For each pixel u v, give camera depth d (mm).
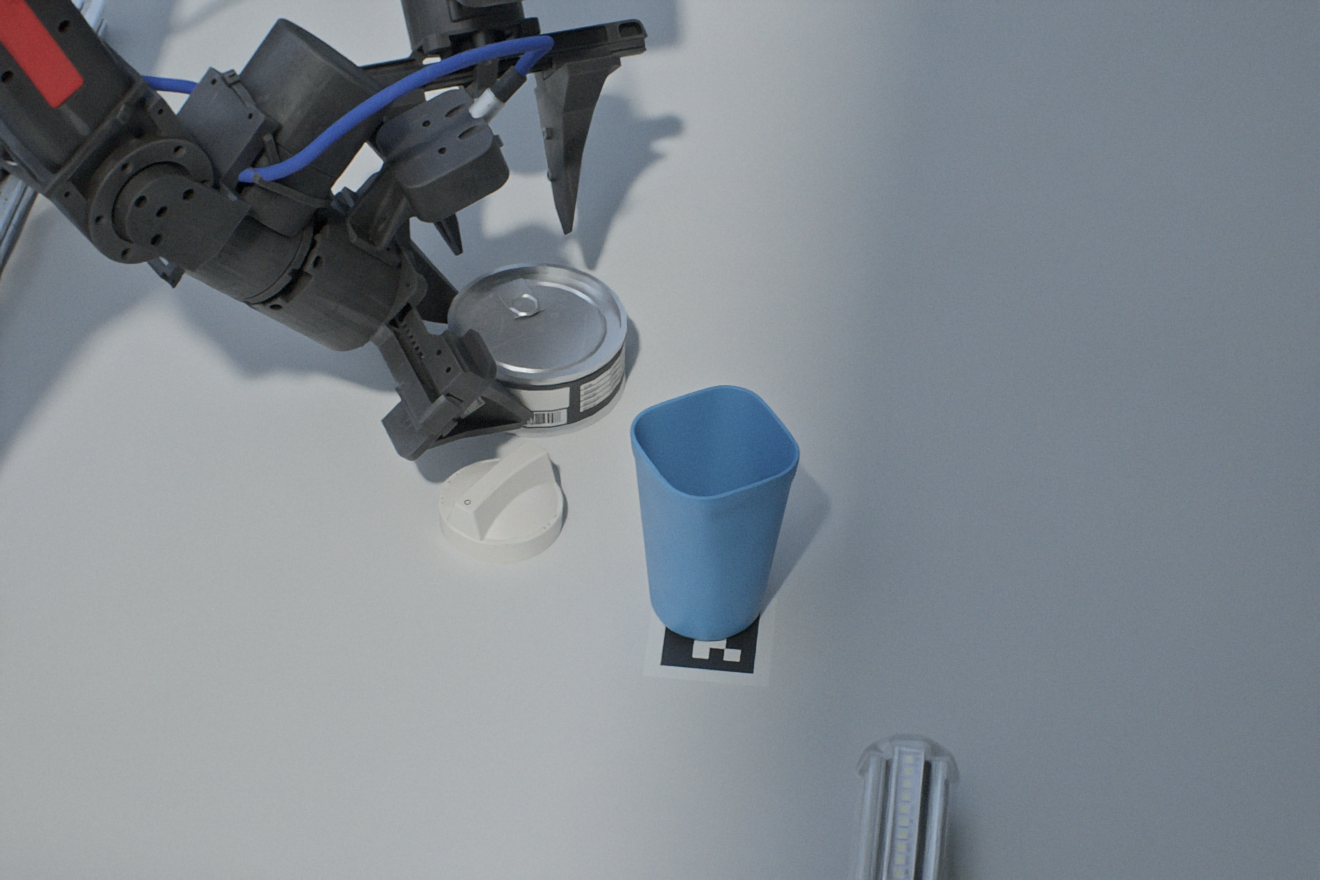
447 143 1470
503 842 1390
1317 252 1699
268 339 1622
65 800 1399
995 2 1853
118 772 1411
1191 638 1491
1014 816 1410
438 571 1507
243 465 1555
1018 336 1641
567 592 1500
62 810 1394
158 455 1558
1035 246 1694
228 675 1455
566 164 1594
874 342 1635
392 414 1512
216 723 1434
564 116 1591
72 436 1566
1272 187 1738
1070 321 1651
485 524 1505
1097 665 1477
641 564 1515
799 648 1479
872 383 1612
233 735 1429
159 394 1590
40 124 1325
